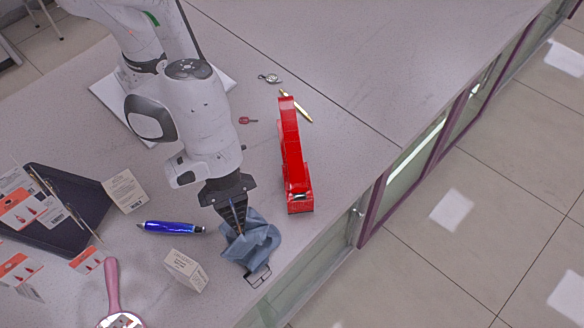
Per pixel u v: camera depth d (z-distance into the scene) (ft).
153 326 2.670
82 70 3.931
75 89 3.805
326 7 4.263
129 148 3.425
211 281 2.807
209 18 4.252
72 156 3.407
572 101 7.260
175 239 2.980
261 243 2.811
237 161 2.232
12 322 2.723
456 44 3.898
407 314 5.504
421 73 3.725
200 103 1.964
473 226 6.117
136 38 3.064
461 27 4.017
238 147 2.231
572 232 6.005
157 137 2.131
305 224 2.998
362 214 4.499
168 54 2.345
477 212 6.232
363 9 4.221
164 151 3.394
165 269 2.866
